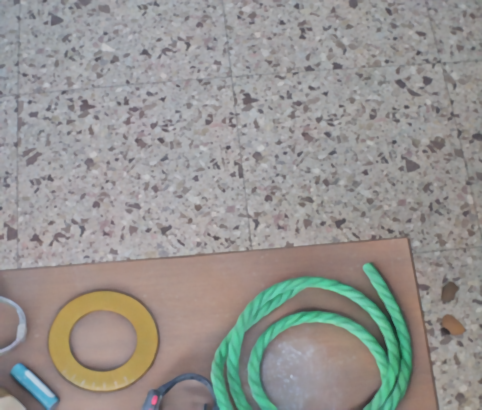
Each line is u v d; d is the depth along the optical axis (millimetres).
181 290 852
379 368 821
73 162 1724
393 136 1749
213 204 1689
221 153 1733
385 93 1789
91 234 1664
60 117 1765
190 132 1751
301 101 1780
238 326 816
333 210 1685
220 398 779
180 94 1786
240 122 1761
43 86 1794
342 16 1866
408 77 1805
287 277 857
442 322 1595
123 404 806
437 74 1809
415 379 816
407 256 866
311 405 807
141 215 1680
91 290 851
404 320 831
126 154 1731
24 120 1762
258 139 1745
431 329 1591
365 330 827
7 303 836
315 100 1782
